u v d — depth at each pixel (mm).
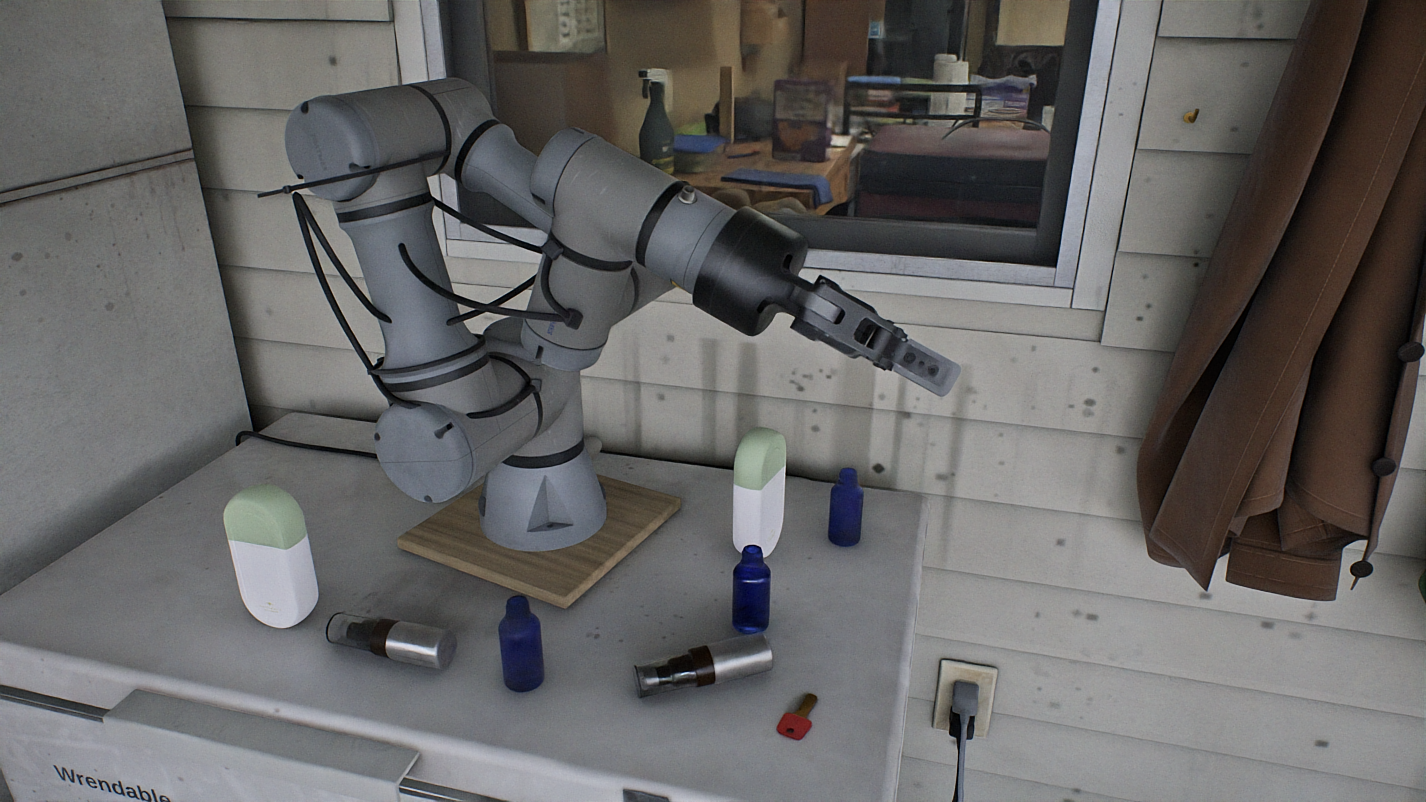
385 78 1109
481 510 954
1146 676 1165
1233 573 999
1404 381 799
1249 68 884
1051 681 1200
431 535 952
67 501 1040
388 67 1104
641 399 1195
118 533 979
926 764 1307
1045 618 1165
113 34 1030
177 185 1136
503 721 738
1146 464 985
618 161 637
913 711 1276
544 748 712
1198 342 870
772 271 599
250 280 1280
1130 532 1096
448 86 798
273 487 805
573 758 704
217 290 1216
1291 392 801
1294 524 924
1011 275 1020
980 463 1107
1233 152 909
